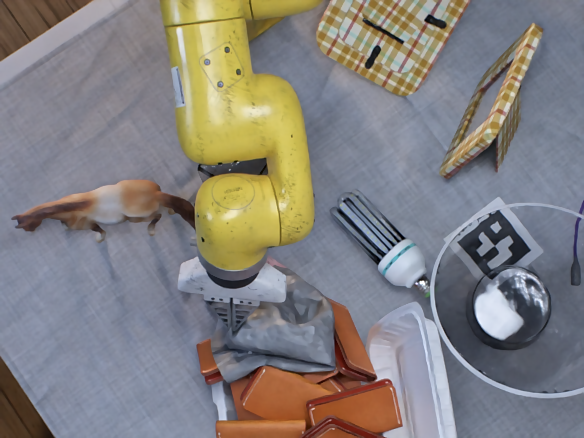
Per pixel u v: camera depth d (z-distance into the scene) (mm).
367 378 1269
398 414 1242
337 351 1239
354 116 1377
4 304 1344
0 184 1367
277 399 1227
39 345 1336
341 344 1232
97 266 1350
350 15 1311
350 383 1297
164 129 1376
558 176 1363
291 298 1254
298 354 1201
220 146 962
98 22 1398
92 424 1321
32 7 2271
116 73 1388
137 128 1377
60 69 1389
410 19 1303
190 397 1325
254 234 995
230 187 984
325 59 1388
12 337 1338
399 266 1288
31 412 2144
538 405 1320
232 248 1005
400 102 1379
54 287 1347
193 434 1318
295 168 984
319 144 1372
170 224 1358
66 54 1392
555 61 1386
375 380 1268
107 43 1394
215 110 946
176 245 1353
